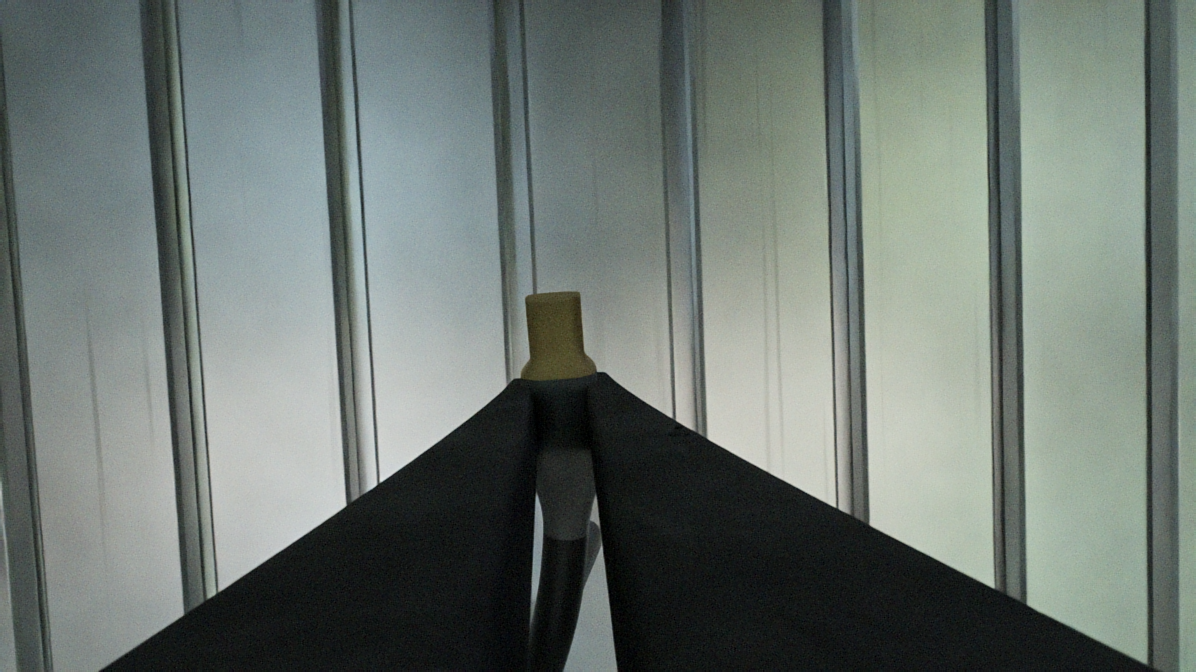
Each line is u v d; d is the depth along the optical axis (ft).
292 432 0.841
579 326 0.424
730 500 0.228
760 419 0.864
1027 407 0.878
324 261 0.833
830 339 0.863
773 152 0.850
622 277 0.849
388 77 0.827
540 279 0.845
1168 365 0.892
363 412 0.883
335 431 0.843
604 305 0.850
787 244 0.856
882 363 0.868
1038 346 0.875
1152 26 0.894
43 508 0.833
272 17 0.818
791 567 0.180
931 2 0.849
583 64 0.835
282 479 0.843
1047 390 0.878
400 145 0.831
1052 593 0.891
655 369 0.856
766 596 0.167
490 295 0.844
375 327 0.840
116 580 0.841
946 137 0.858
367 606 0.175
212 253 0.828
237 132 0.822
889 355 0.867
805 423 0.867
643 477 0.255
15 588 0.840
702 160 0.847
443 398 0.847
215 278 0.829
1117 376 0.881
